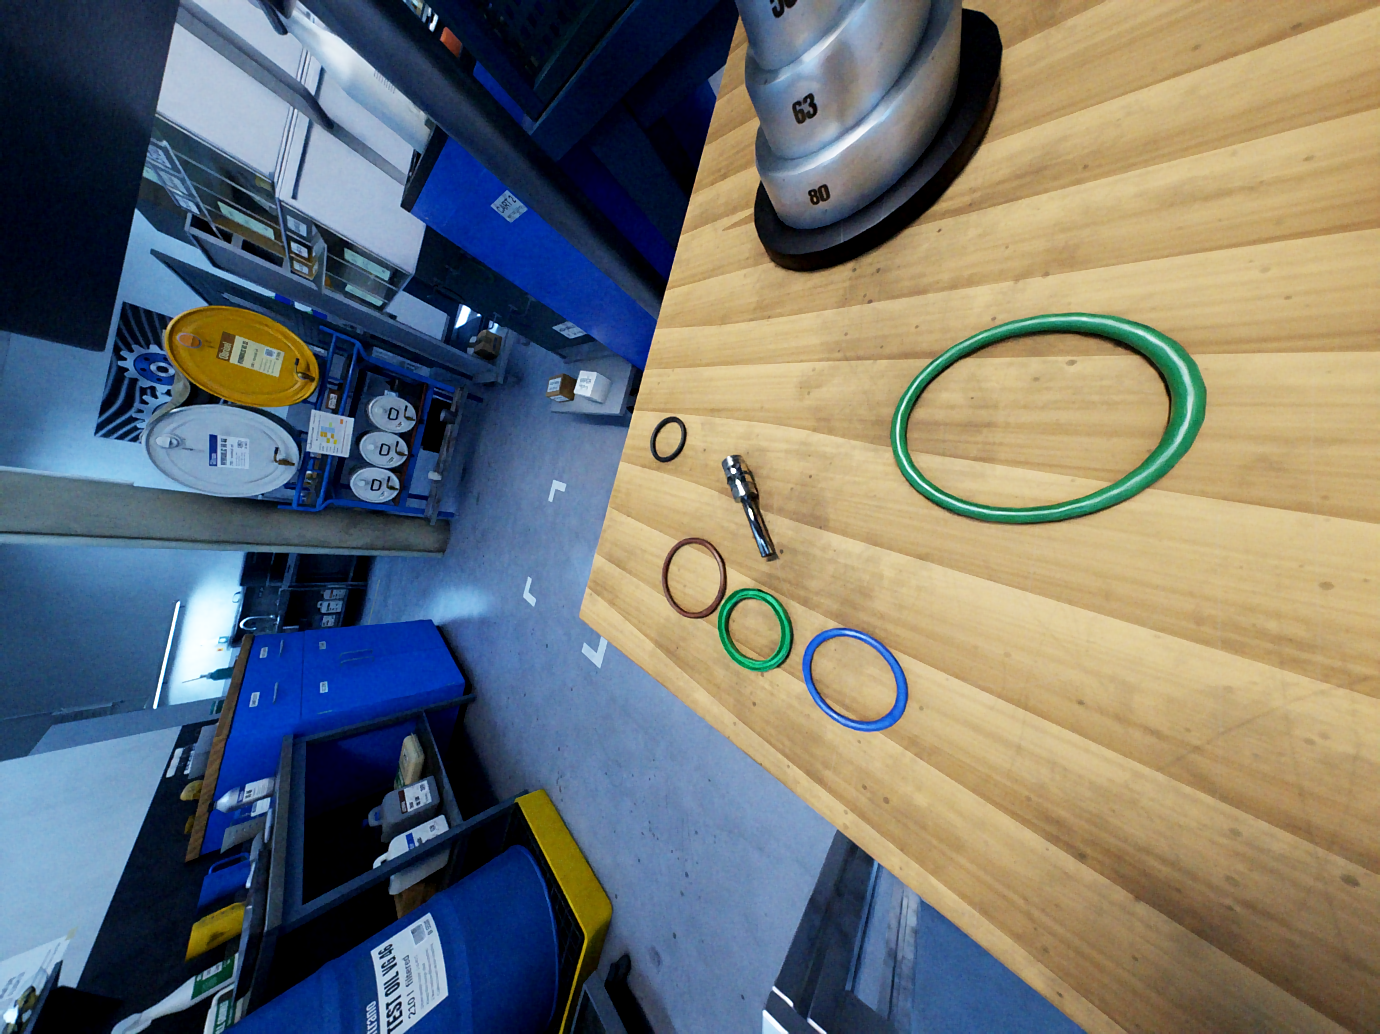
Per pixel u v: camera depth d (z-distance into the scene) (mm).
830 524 147
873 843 121
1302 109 87
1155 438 94
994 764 105
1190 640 86
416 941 1096
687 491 203
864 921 280
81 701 4206
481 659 2372
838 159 131
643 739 1323
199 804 1538
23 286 239
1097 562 98
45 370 3609
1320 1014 70
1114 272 104
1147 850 85
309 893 1570
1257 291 87
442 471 2844
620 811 1343
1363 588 73
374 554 2837
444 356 2587
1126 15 111
